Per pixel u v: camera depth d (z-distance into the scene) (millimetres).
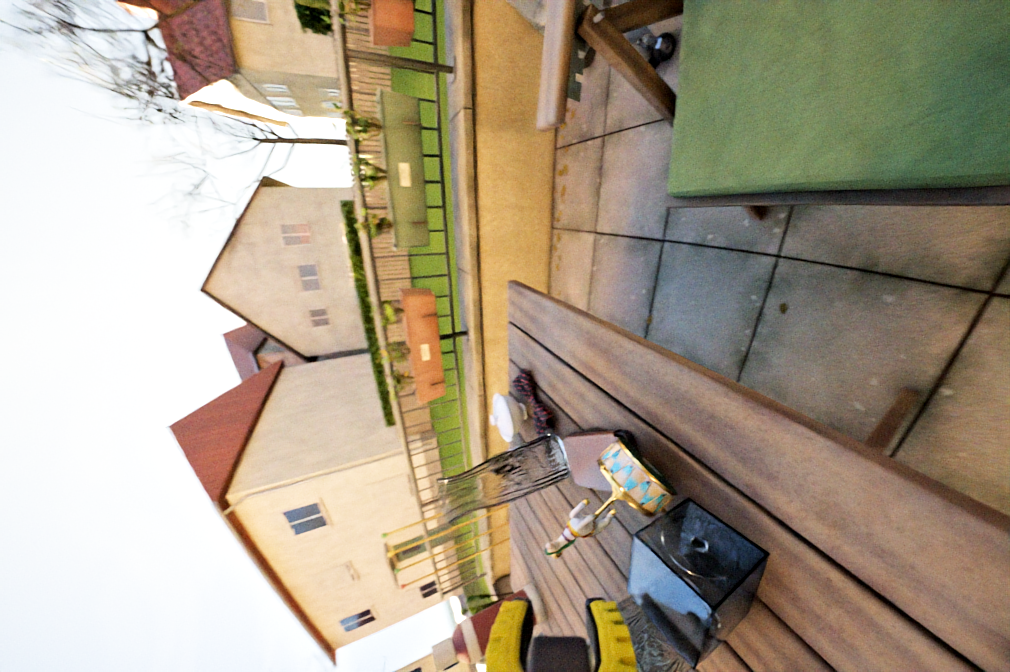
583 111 1272
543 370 504
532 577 770
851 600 165
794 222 693
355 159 1200
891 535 146
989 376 446
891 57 241
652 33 907
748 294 826
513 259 1629
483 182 1404
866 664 159
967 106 210
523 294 522
